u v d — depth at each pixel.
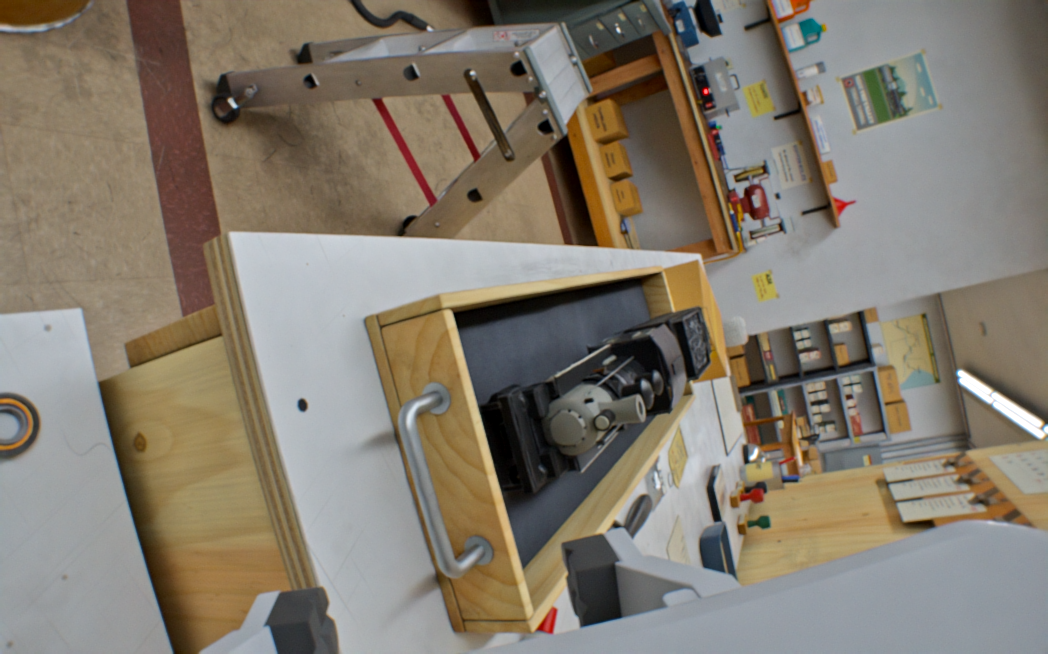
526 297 0.483
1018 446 1.308
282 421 0.280
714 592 0.099
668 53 3.091
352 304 0.345
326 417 0.307
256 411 0.280
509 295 0.400
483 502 0.329
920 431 6.993
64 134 1.062
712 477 1.077
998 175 2.953
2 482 0.284
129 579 0.329
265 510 0.303
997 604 0.070
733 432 1.431
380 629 0.301
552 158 3.591
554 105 1.248
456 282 0.453
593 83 3.371
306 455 0.288
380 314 0.344
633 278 0.832
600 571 0.118
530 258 0.586
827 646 0.070
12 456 0.291
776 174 3.478
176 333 0.338
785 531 1.263
